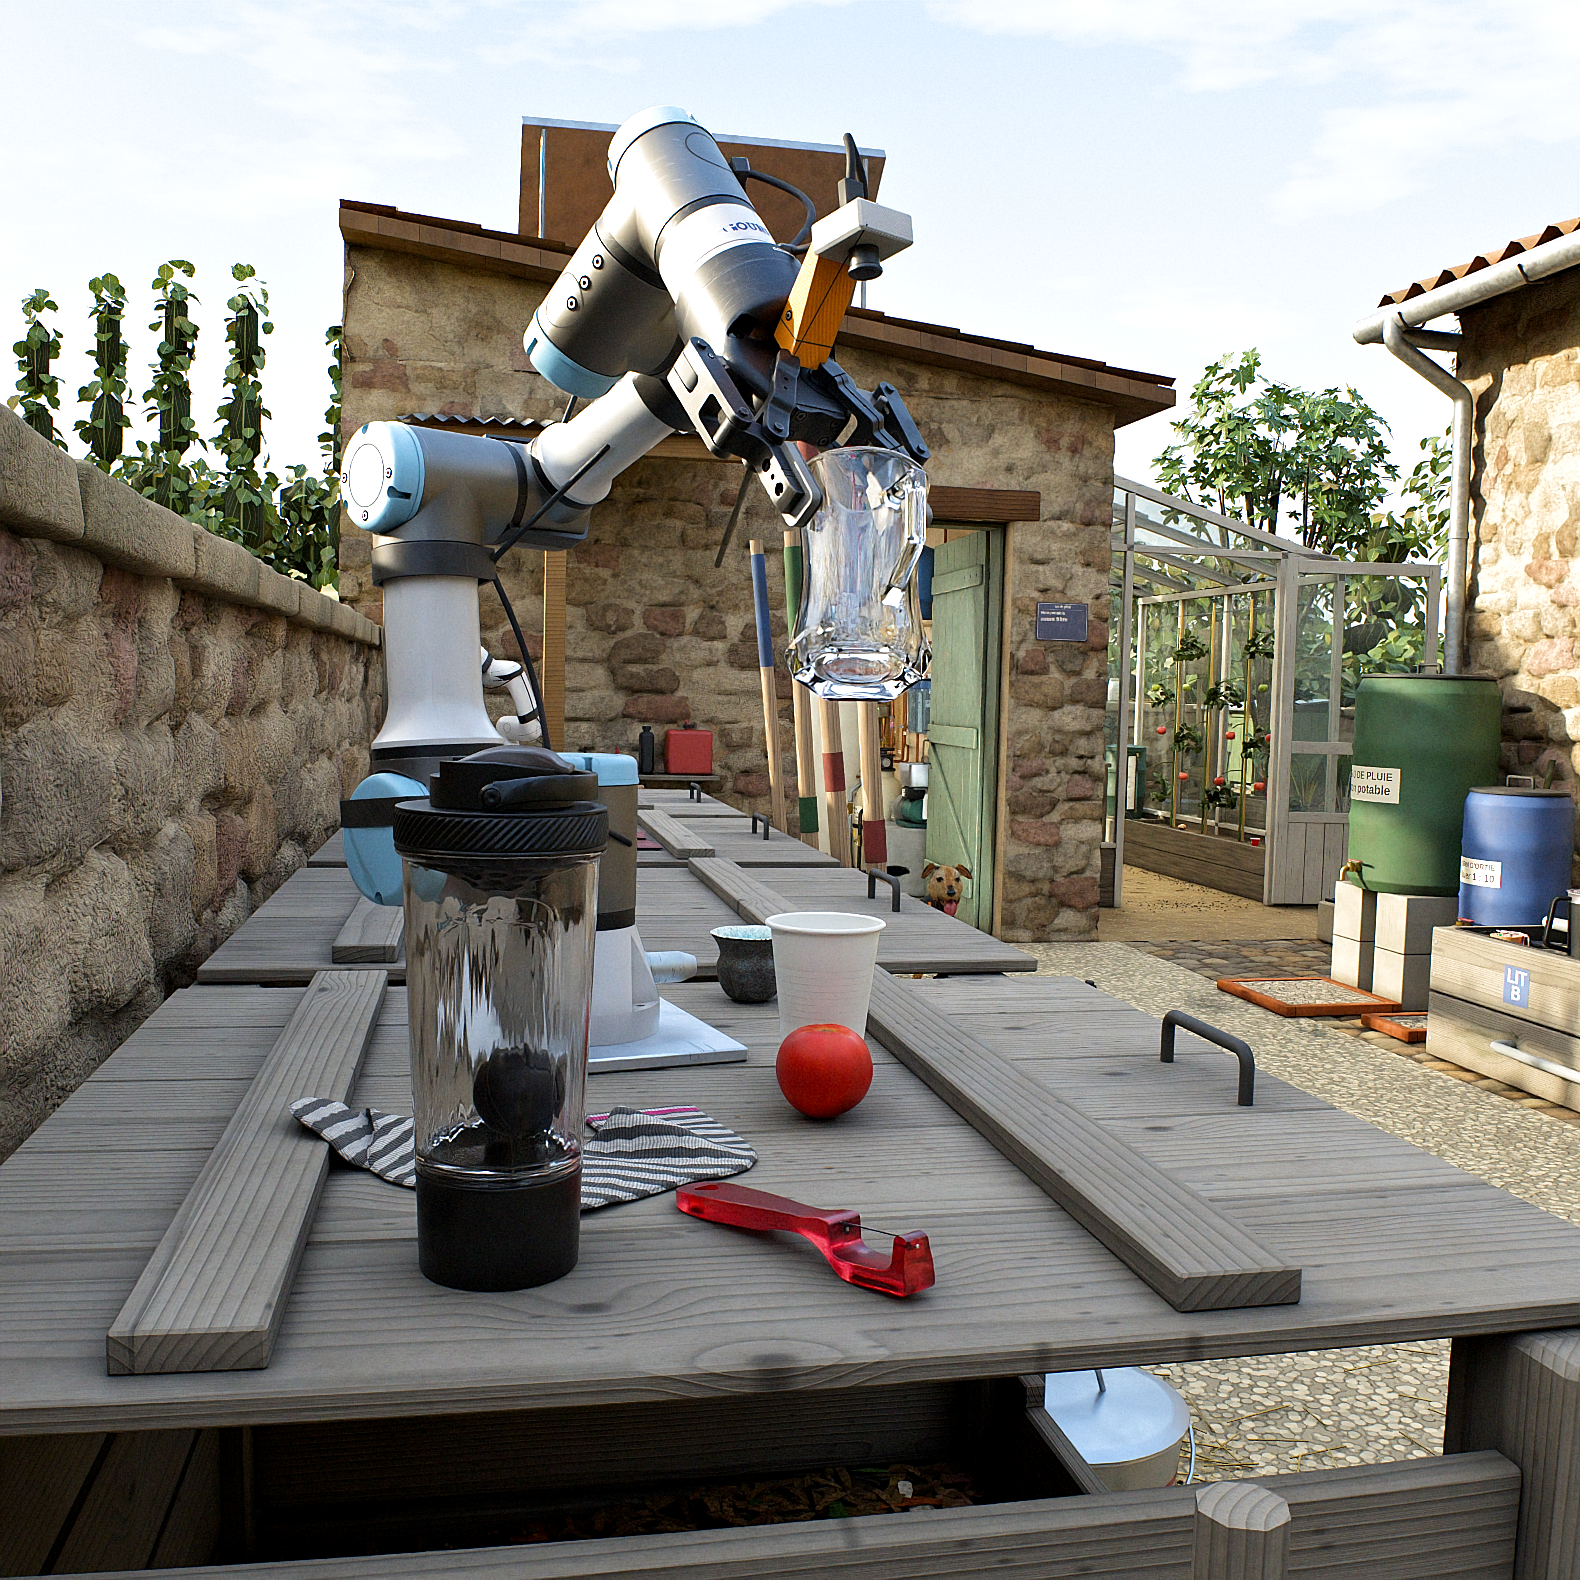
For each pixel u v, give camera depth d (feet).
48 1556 2.611
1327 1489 2.100
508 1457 4.481
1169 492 34.848
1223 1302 2.151
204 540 5.623
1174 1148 2.942
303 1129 2.729
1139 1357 2.062
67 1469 2.646
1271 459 32.422
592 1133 2.959
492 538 3.489
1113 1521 2.027
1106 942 24.196
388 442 3.225
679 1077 3.407
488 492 3.383
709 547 22.617
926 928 5.674
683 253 2.596
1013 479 23.473
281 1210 2.304
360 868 3.312
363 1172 2.680
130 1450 3.133
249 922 5.415
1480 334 20.544
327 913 5.676
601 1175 2.622
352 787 13.341
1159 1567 2.044
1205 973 21.558
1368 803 19.502
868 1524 1.996
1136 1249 2.281
